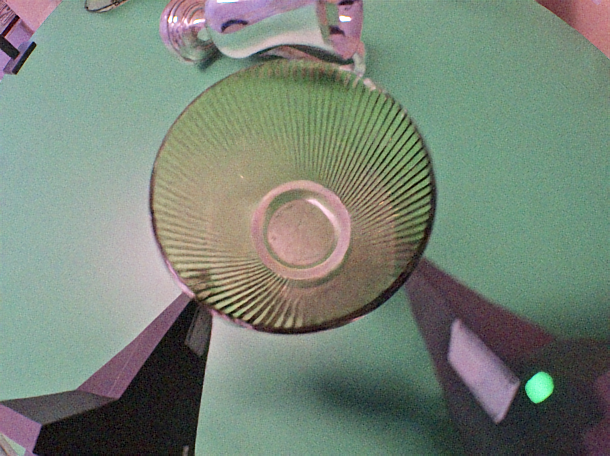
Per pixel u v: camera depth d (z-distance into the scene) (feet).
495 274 0.529
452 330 0.203
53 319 0.543
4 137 0.678
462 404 0.191
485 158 0.578
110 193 0.597
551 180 0.562
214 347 0.526
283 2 0.370
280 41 0.464
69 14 0.804
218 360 0.521
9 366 0.515
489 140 0.586
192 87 0.640
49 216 0.597
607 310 0.483
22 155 0.648
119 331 0.536
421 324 0.267
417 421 0.479
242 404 0.502
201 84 0.640
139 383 0.178
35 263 0.574
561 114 0.599
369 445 0.474
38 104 0.687
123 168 0.607
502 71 0.628
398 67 0.630
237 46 0.483
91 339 0.533
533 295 0.513
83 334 0.535
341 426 0.486
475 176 0.570
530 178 0.565
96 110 0.650
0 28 1.870
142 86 0.653
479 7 0.688
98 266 0.565
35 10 2.034
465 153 0.581
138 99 0.645
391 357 0.510
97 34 0.732
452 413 0.210
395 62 0.633
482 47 0.646
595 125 0.592
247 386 0.509
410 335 0.516
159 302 0.546
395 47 0.644
